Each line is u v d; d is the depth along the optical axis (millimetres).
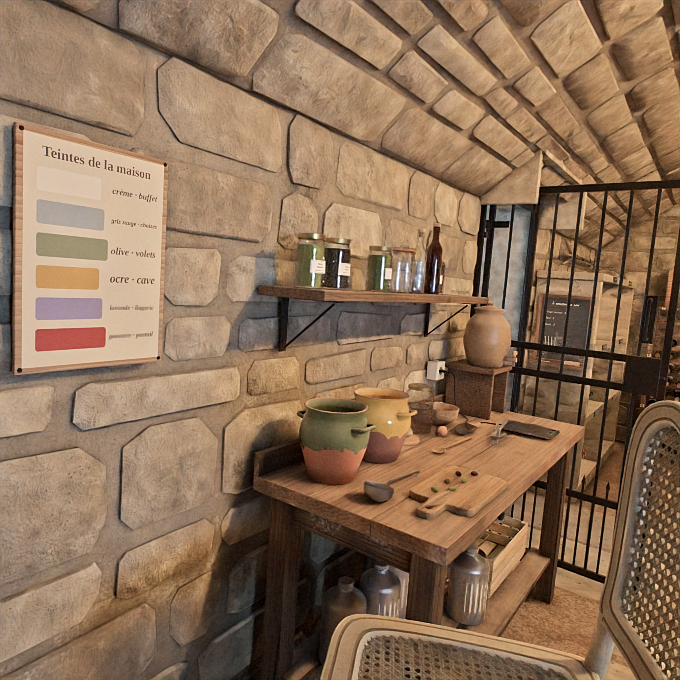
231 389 1482
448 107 1890
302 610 1898
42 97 999
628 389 2485
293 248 1638
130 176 1138
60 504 1116
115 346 1157
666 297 4820
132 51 1131
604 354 2559
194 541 1437
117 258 1136
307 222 1663
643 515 853
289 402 1705
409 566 1332
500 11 1561
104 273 1116
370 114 1725
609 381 2554
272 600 1592
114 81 1104
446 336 2668
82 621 1212
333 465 1496
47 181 1002
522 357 3700
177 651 1457
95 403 1156
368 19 1373
